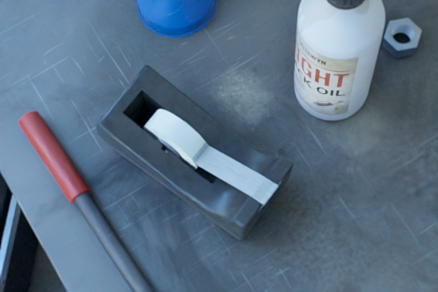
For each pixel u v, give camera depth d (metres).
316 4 0.660
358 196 0.781
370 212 0.775
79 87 0.831
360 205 0.778
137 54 0.839
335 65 0.688
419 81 0.814
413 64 0.820
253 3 0.850
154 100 0.761
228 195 0.743
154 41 0.842
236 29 0.842
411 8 0.839
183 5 0.820
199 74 0.828
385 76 0.817
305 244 0.769
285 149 0.799
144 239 0.778
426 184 0.781
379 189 0.782
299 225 0.775
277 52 0.831
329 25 0.657
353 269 0.759
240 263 0.766
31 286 1.658
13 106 0.828
